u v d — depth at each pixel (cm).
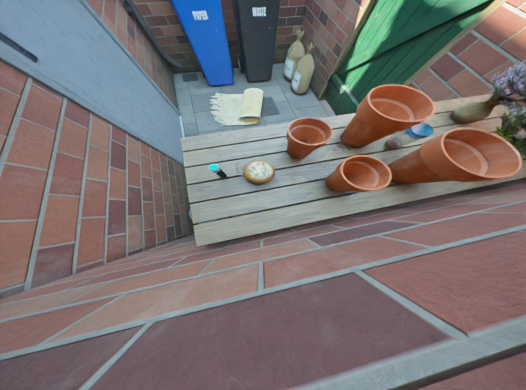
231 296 12.4
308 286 11.6
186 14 102.7
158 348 8.4
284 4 132.2
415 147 42.9
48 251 34.2
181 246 49.8
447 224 19.7
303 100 162.6
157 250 51.6
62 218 38.4
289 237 30.8
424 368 5.2
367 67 102.6
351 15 98.2
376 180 29.6
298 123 33.2
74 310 15.7
